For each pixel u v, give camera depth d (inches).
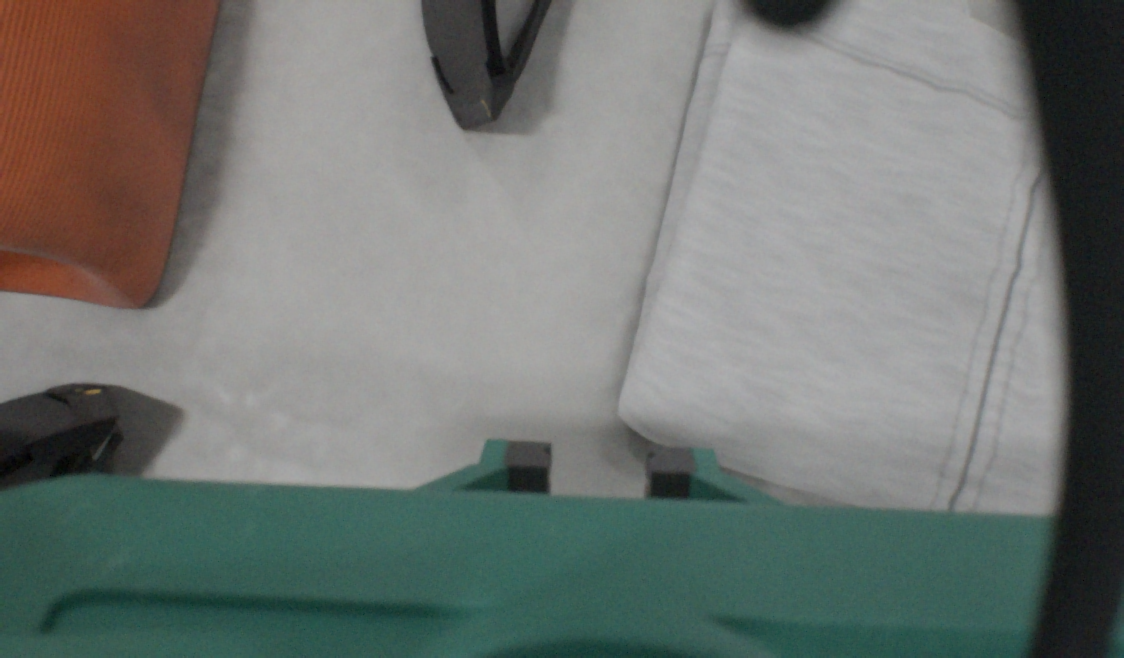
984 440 11.27
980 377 11.43
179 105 12.07
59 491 6.12
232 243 12.60
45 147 10.12
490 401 12.28
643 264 12.46
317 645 4.80
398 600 5.05
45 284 12.45
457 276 12.49
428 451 12.21
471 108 12.14
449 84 12.40
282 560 5.41
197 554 5.45
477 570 5.37
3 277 12.51
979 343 11.51
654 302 11.80
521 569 5.39
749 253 11.68
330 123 12.78
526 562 5.47
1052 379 11.40
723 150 11.80
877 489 11.34
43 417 11.42
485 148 12.69
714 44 12.44
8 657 3.86
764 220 11.73
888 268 11.64
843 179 11.79
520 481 7.75
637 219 12.54
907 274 11.62
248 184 12.69
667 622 3.99
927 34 11.99
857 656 4.84
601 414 12.23
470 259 12.51
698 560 5.54
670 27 12.86
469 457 12.19
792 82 11.91
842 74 11.95
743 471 11.68
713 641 3.96
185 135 12.29
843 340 11.54
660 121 12.70
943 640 4.98
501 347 12.36
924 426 11.32
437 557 5.49
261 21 12.97
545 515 6.03
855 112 11.89
